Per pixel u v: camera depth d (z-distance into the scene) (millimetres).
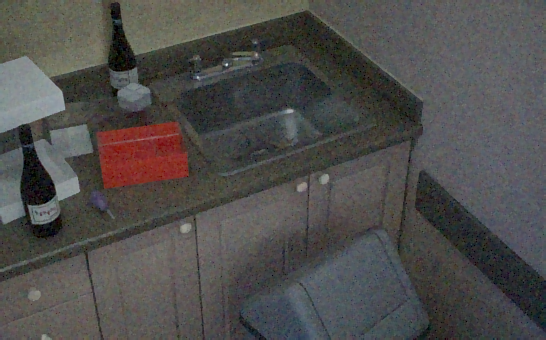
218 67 2551
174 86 2497
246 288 2394
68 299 2081
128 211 2053
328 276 1990
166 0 2461
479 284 2319
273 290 2029
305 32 2757
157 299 2239
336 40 2593
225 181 2143
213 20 2580
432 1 2131
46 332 2106
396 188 2478
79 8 2340
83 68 2444
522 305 2144
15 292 1986
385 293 2067
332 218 2410
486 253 2219
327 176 2263
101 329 2198
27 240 1972
